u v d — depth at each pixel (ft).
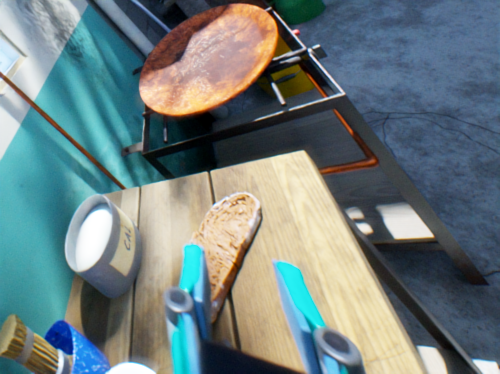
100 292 1.503
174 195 1.617
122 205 1.842
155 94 2.702
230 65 2.266
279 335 0.935
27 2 2.989
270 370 0.230
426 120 2.830
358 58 3.801
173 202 1.588
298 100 3.329
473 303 1.944
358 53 3.852
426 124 2.808
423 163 2.621
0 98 2.071
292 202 1.183
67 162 2.187
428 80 3.063
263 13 2.351
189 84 2.467
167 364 1.086
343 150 2.637
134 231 1.570
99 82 3.127
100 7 4.191
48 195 1.914
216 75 2.298
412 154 2.720
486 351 1.795
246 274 1.116
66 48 3.034
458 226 2.223
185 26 3.258
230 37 2.544
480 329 1.861
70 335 1.277
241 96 4.768
